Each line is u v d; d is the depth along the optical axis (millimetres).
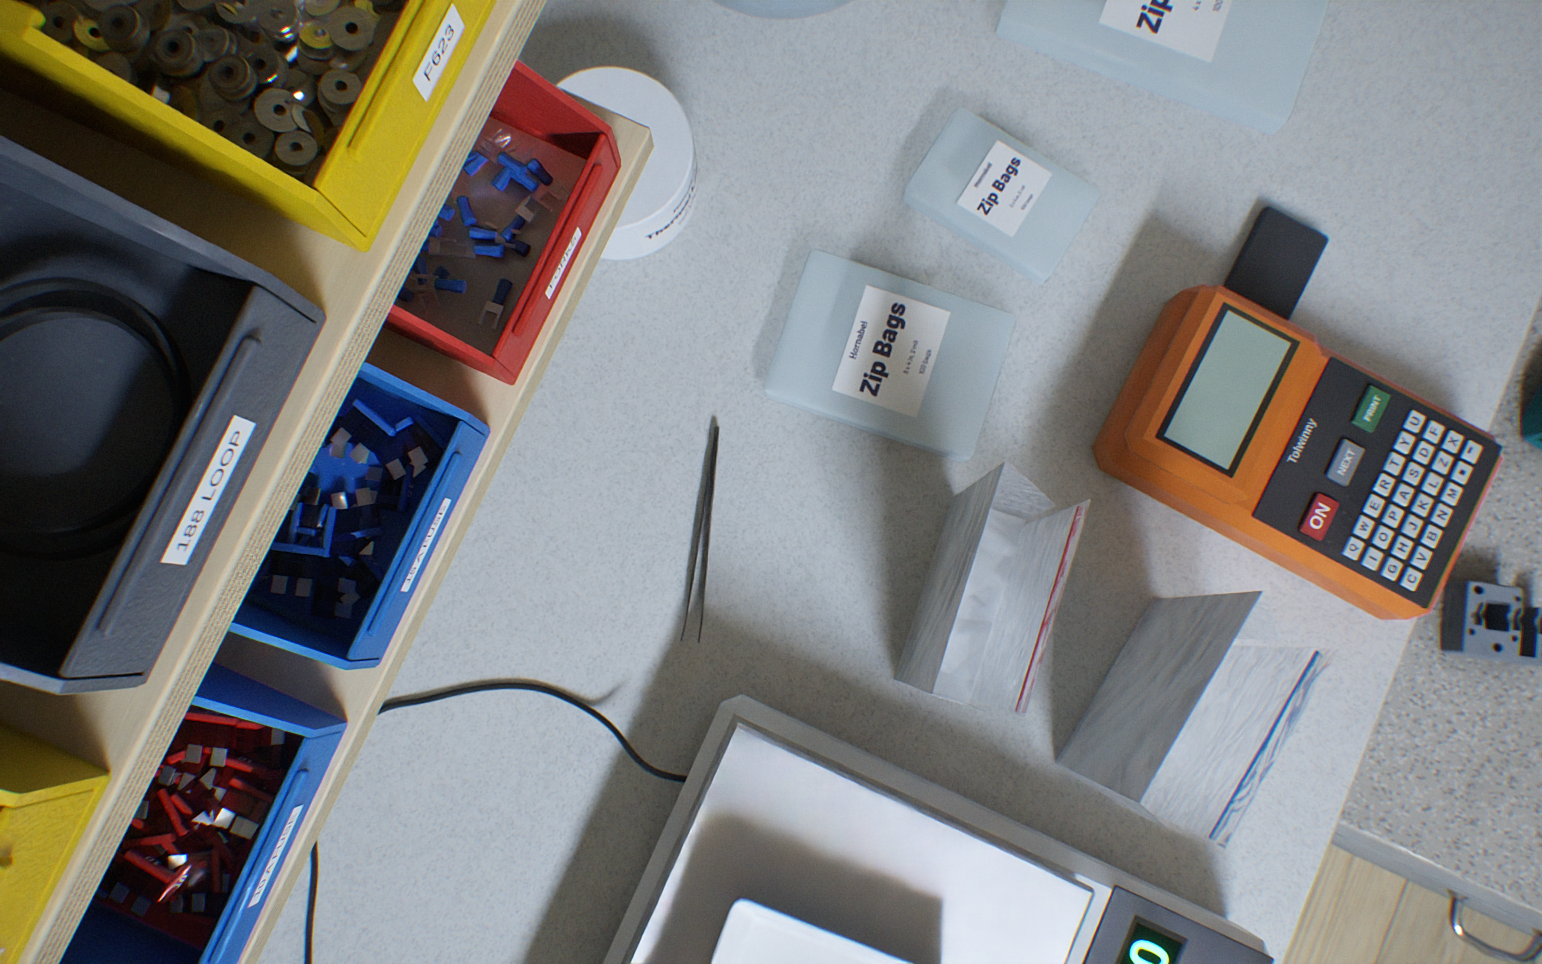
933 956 583
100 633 264
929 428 666
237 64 299
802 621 676
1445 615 868
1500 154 713
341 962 651
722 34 716
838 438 688
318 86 305
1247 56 692
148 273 307
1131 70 697
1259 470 631
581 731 667
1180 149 711
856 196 705
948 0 720
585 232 489
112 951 429
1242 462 627
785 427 688
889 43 716
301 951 651
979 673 663
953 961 583
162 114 256
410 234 320
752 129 709
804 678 672
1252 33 694
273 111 302
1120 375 694
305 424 309
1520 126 715
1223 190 708
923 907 586
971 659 670
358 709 471
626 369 691
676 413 689
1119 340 697
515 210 483
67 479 301
